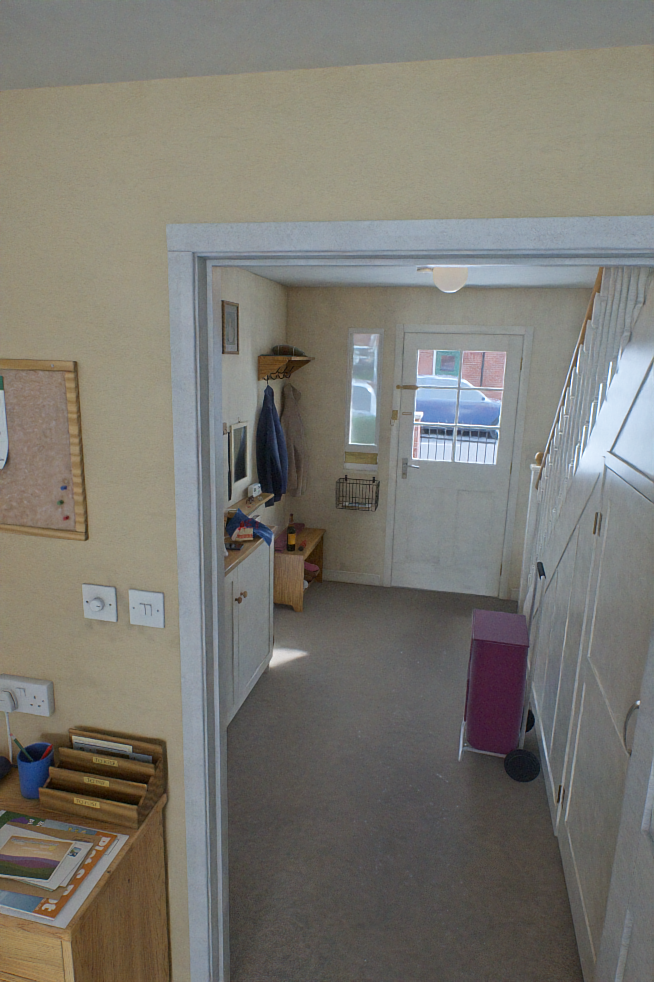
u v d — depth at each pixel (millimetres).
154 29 960
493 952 1947
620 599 1807
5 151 1234
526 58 1003
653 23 903
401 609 4560
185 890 1564
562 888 2191
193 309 1212
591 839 1922
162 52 1033
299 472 4774
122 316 1257
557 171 1029
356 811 2532
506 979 1864
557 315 4282
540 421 4463
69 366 1291
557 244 1044
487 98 1028
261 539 3171
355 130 1084
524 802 2610
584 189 1027
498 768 2822
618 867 1247
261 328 4148
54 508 1383
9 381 1336
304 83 1085
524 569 4025
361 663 3746
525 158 1035
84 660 1472
